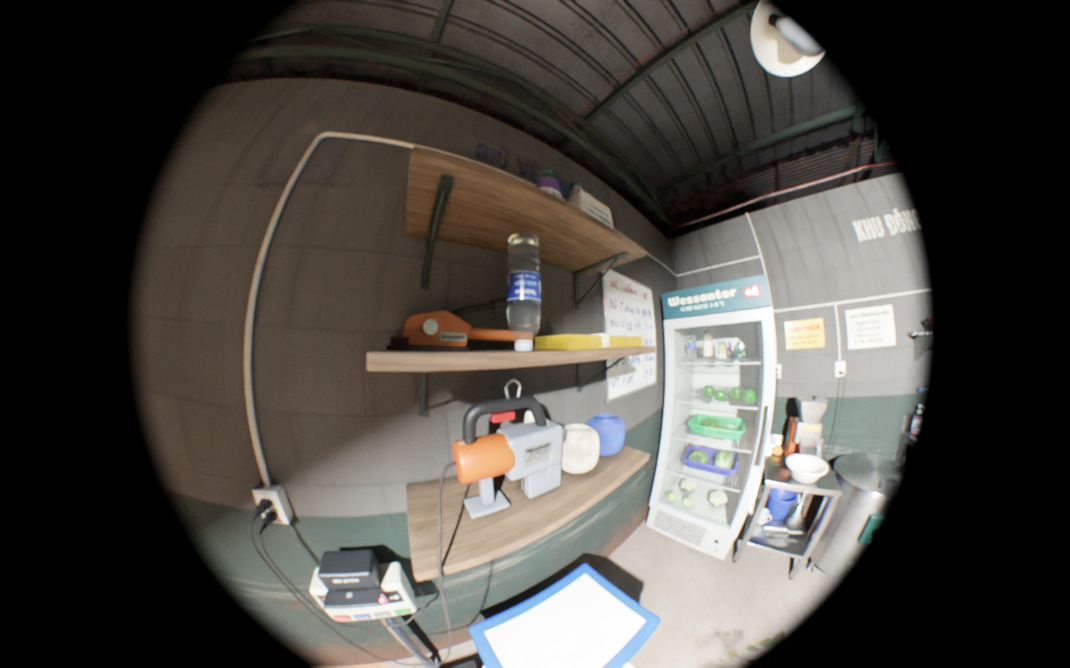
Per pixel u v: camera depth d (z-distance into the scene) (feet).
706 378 2.861
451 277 1.632
